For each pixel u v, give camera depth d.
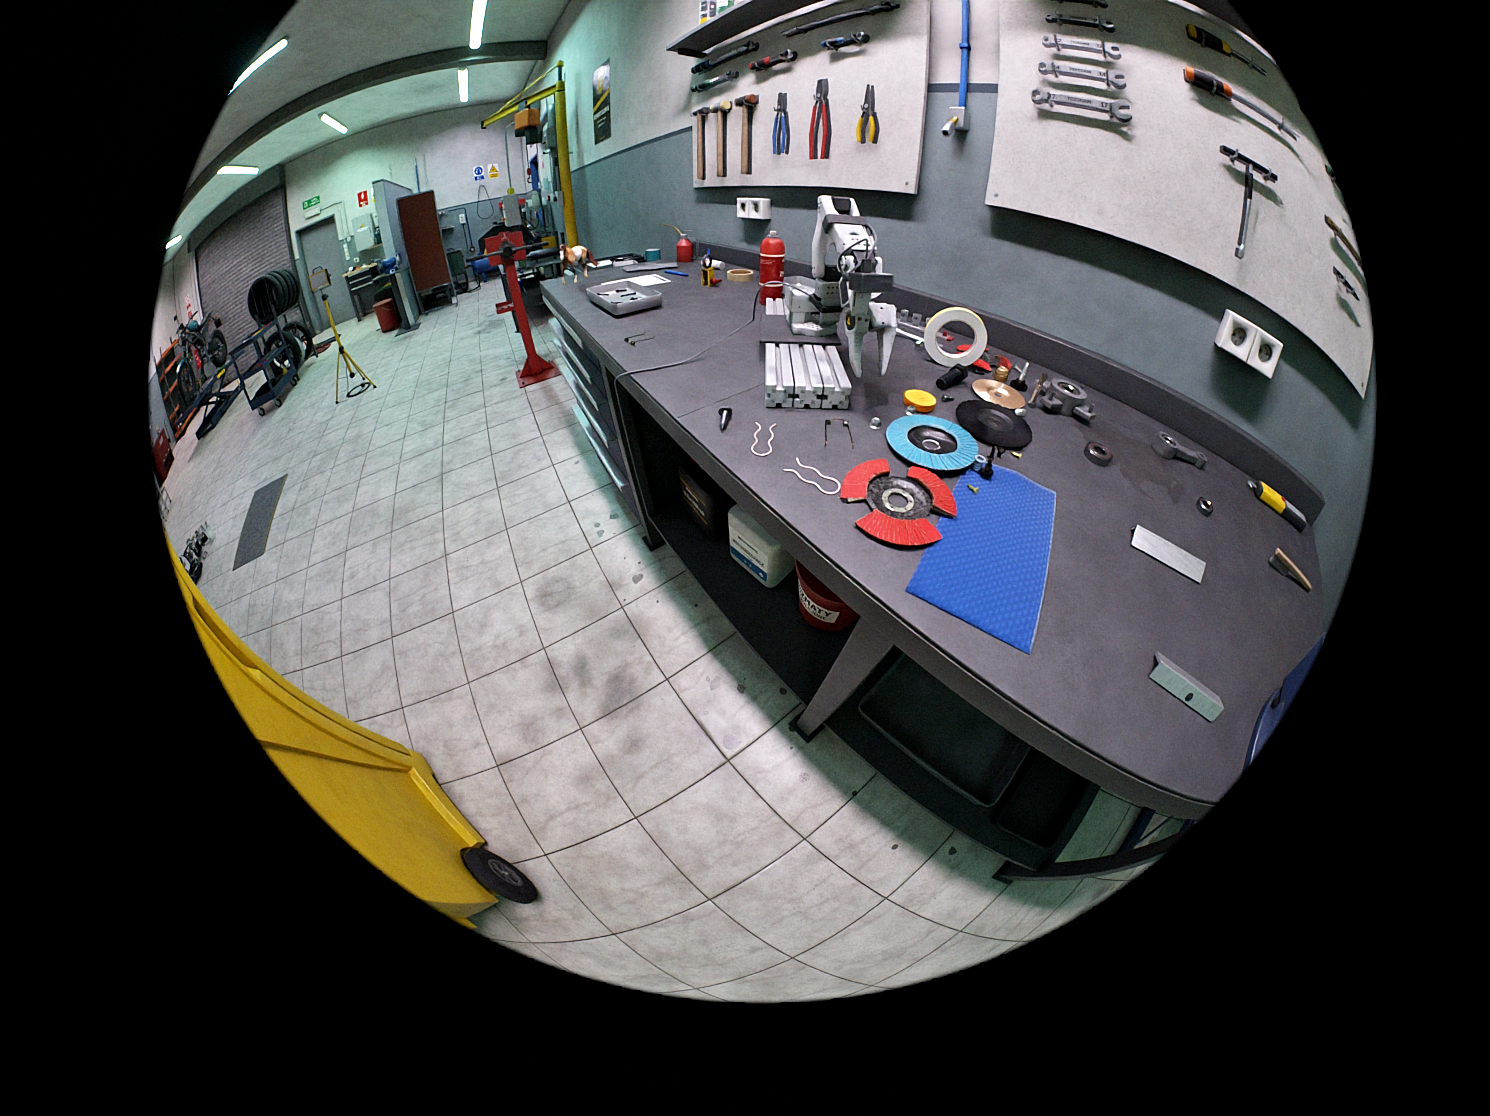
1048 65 0.415
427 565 1.046
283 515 0.939
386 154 3.471
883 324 0.474
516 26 2.151
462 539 1.191
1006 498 0.365
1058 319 0.665
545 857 0.334
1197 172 0.295
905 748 0.546
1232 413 0.377
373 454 1.532
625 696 0.810
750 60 0.977
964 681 0.219
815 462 0.425
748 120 1.100
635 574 1.177
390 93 2.306
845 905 0.295
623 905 0.260
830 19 0.695
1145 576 0.246
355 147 2.957
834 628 0.843
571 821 0.459
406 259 3.610
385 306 3.293
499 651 0.847
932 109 0.689
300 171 2.275
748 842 0.481
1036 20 0.381
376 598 0.846
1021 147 0.559
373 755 0.266
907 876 0.349
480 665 0.787
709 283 1.121
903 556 0.310
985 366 0.658
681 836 0.482
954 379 0.587
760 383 0.587
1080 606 0.239
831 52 0.768
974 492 0.371
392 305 3.416
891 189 0.835
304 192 2.537
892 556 0.311
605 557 1.226
